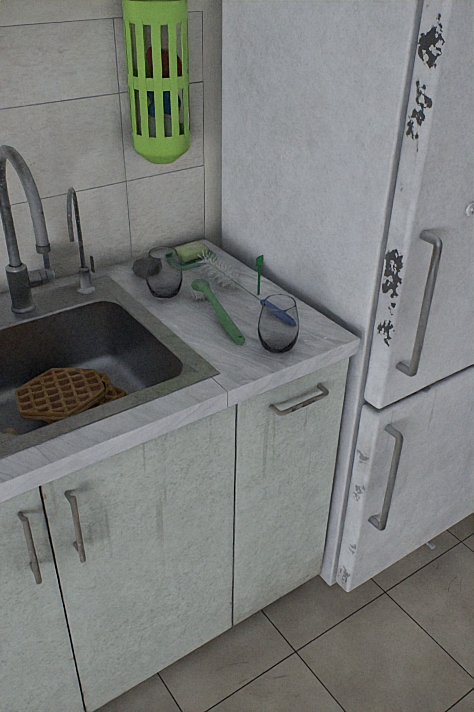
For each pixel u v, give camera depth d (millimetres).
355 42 1213
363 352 1465
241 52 1490
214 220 1808
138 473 1246
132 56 1451
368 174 1287
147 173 1625
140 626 1482
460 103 1161
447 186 1249
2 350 1448
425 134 1153
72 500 1130
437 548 2091
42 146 1448
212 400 1238
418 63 1115
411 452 1665
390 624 1868
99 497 1217
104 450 1142
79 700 1481
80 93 1441
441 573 2013
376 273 1357
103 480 1203
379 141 1238
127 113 1524
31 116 1405
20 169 1178
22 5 1298
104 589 1349
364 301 1409
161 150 1470
